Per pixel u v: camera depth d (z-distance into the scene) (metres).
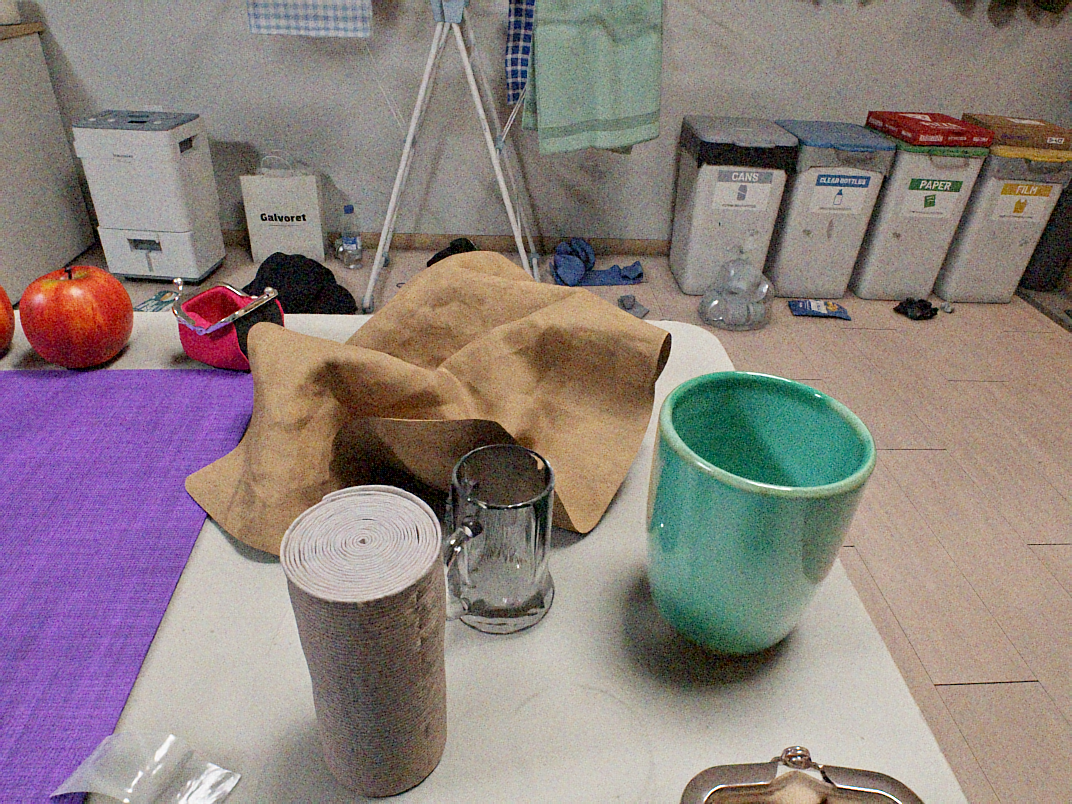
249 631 0.298
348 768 0.235
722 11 2.231
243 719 0.264
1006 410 1.844
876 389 1.905
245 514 0.333
